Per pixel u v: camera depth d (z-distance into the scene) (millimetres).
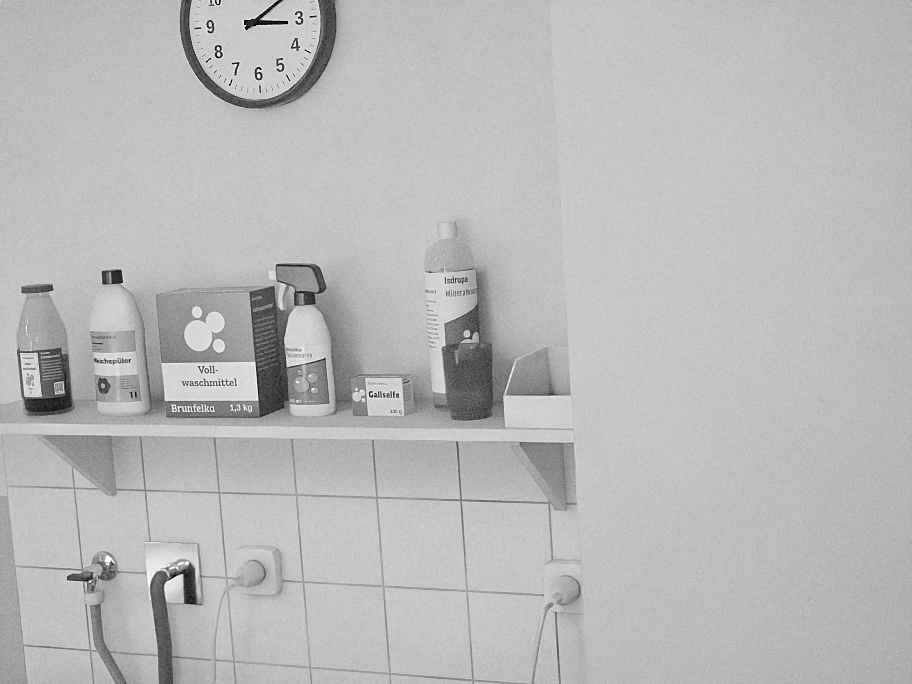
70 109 2805
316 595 2744
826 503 1820
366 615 2712
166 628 2805
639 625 1929
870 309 1770
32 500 2948
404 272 2603
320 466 2705
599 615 1947
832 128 1758
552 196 2487
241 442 2758
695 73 1807
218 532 2802
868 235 1760
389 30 2552
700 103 1810
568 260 1897
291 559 2753
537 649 2435
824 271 1784
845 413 1797
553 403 2308
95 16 2758
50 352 2713
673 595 1907
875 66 1731
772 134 1784
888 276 1758
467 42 2505
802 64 1760
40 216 2861
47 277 2875
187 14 2658
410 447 2634
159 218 2767
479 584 2622
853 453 1800
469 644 2645
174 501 2828
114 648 2925
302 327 2529
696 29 1800
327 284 2660
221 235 2724
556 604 2551
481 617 2629
